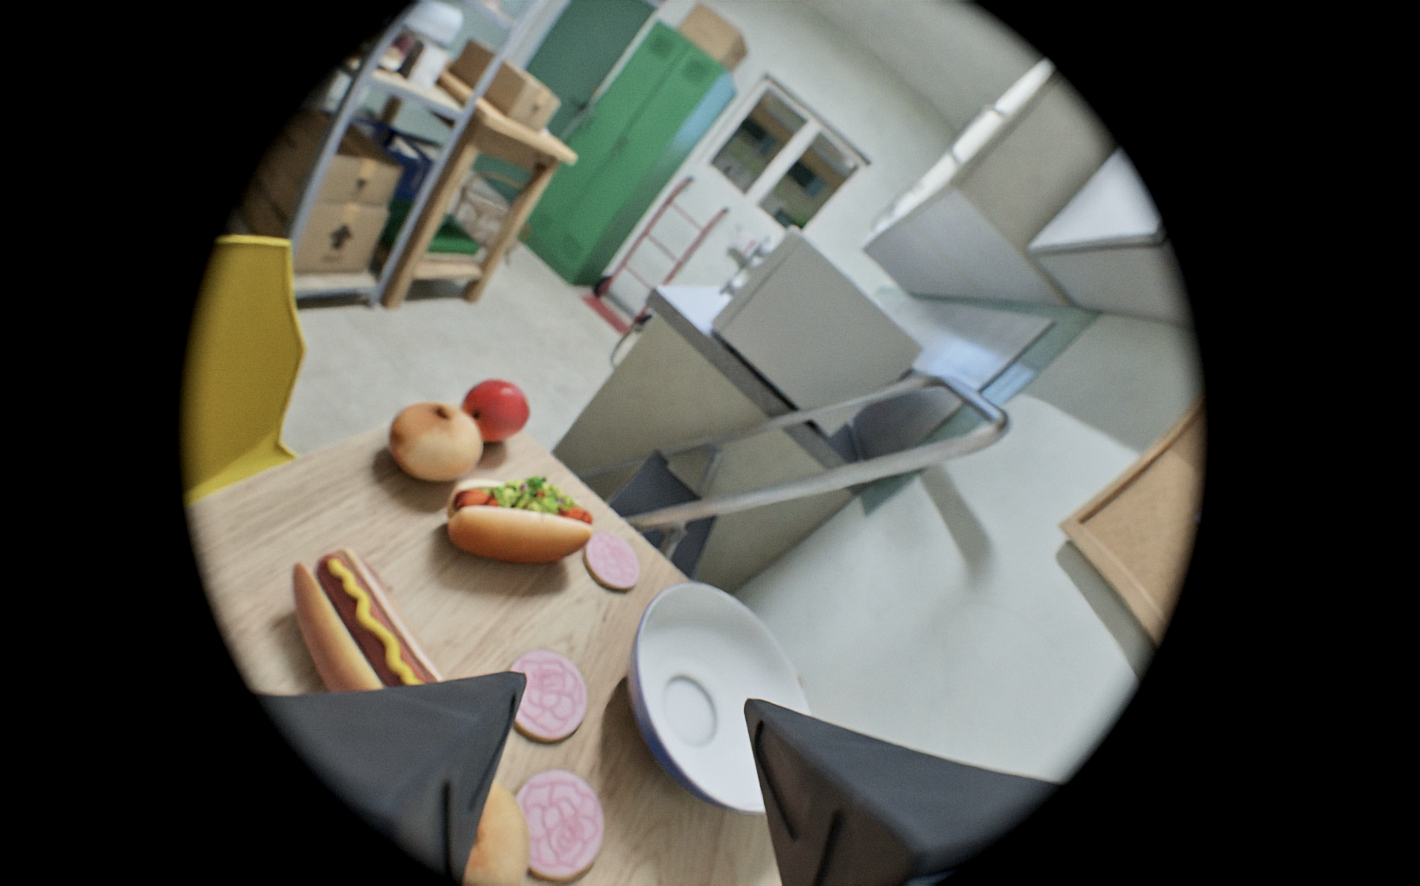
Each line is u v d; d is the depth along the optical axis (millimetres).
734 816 383
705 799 312
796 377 927
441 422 411
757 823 391
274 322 470
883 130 2846
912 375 1201
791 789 61
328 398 1245
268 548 287
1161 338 484
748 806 332
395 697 55
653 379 983
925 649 487
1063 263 637
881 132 2853
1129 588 311
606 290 3507
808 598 796
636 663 355
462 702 59
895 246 1509
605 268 3567
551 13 3142
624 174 2927
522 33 3165
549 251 3216
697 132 2986
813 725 72
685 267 3458
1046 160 681
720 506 596
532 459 562
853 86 2801
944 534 616
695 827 352
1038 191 701
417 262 1647
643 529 639
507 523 390
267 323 464
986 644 423
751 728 82
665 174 3121
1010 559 479
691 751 390
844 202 3052
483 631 365
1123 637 302
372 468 398
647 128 2800
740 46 2676
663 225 3401
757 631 503
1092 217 552
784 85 2902
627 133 2839
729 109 3037
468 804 52
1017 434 637
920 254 1331
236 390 476
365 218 1387
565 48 3270
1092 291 623
